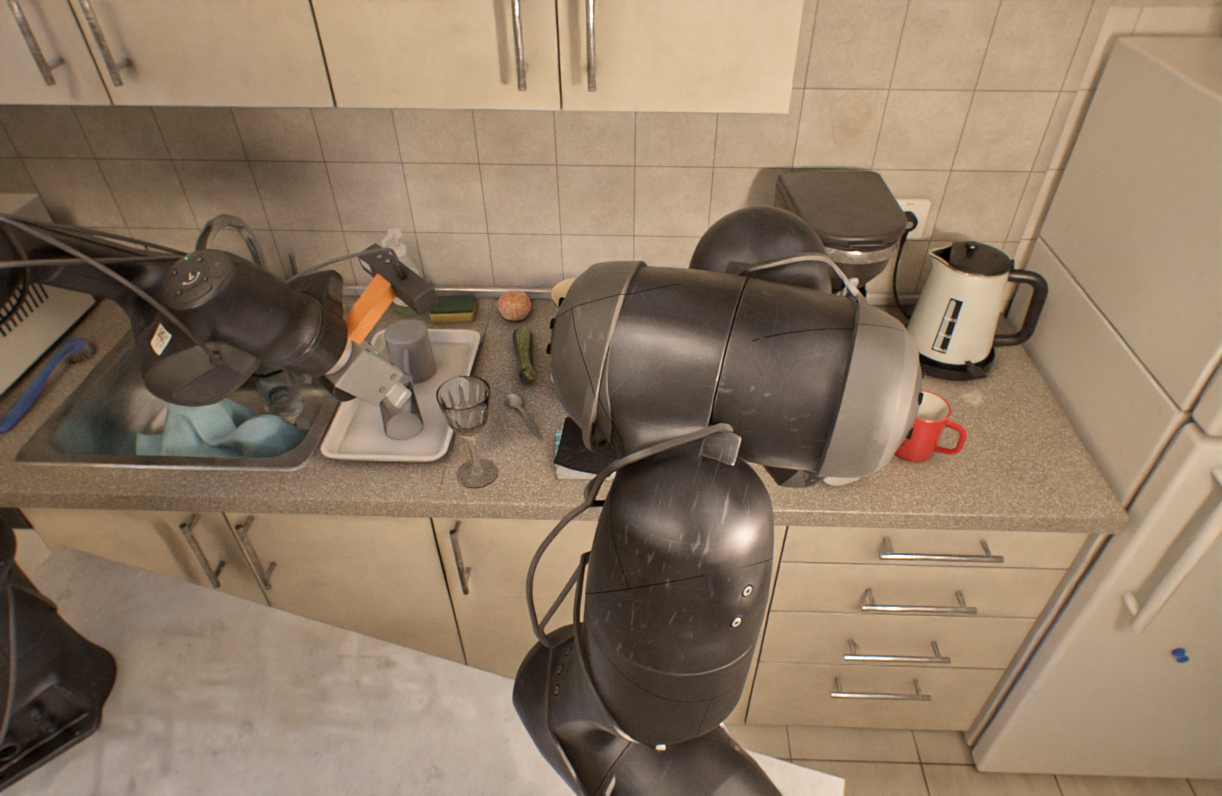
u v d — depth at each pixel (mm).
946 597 1397
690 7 987
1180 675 1441
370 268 930
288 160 1484
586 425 435
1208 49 1213
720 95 1058
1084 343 1344
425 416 1360
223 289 737
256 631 1051
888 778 1759
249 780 899
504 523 1299
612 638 434
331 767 910
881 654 1526
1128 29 1298
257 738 937
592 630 455
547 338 1547
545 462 1276
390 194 1524
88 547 1377
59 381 1439
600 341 427
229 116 1431
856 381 401
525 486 1234
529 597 539
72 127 1454
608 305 430
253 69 1054
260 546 1360
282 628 1055
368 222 1566
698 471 405
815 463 431
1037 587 1369
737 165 1463
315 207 1548
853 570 1354
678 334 417
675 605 400
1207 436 1070
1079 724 1572
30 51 1007
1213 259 1045
